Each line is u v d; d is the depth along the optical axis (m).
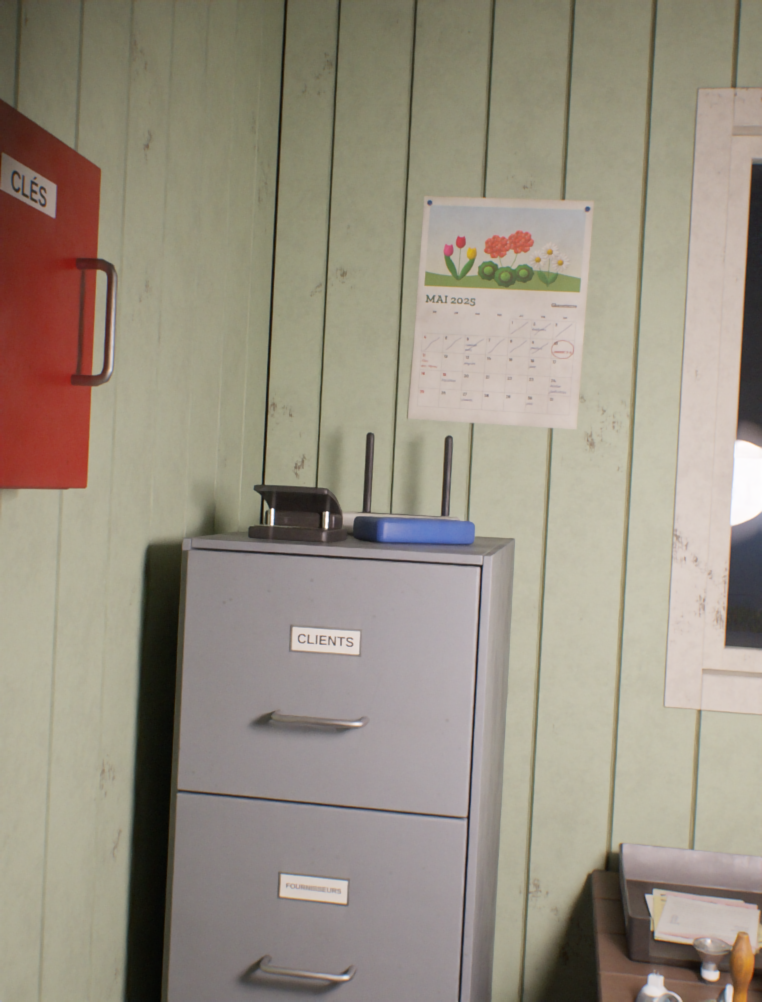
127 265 1.422
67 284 1.056
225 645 1.438
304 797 1.424
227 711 1.439
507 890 2.032
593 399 1.996
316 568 1.417
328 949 1.421
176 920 1.454
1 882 1.180
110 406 1.393
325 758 1.419
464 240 2.029
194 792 1.460
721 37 1.952
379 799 1.408
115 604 1.441
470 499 2.034
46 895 1.287
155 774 1.618
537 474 2.014
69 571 1.302
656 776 1.986
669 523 1.977
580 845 2.010
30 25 1.145
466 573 1.386
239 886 1.439
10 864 1.197
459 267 2.031
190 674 1.447
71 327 1.069
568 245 1.999
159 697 1.617
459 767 1.391
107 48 1.330
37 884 1.263
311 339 2.079
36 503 1.213
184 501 1.679
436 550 1.463
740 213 1.997
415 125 2.042
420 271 2.043
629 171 1.981
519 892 2.029
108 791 1.450
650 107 1.980
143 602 1.536
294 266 2.083
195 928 1.450
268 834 1.432
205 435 1.759
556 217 2.002
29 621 1.211
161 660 1.617
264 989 1.436
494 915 1.954
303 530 1.528
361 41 2.057
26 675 1.211
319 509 1.595
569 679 2.009
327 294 2.073
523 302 2.013
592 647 2.002
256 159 1.953
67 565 1.296
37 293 0.999
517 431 2.019
